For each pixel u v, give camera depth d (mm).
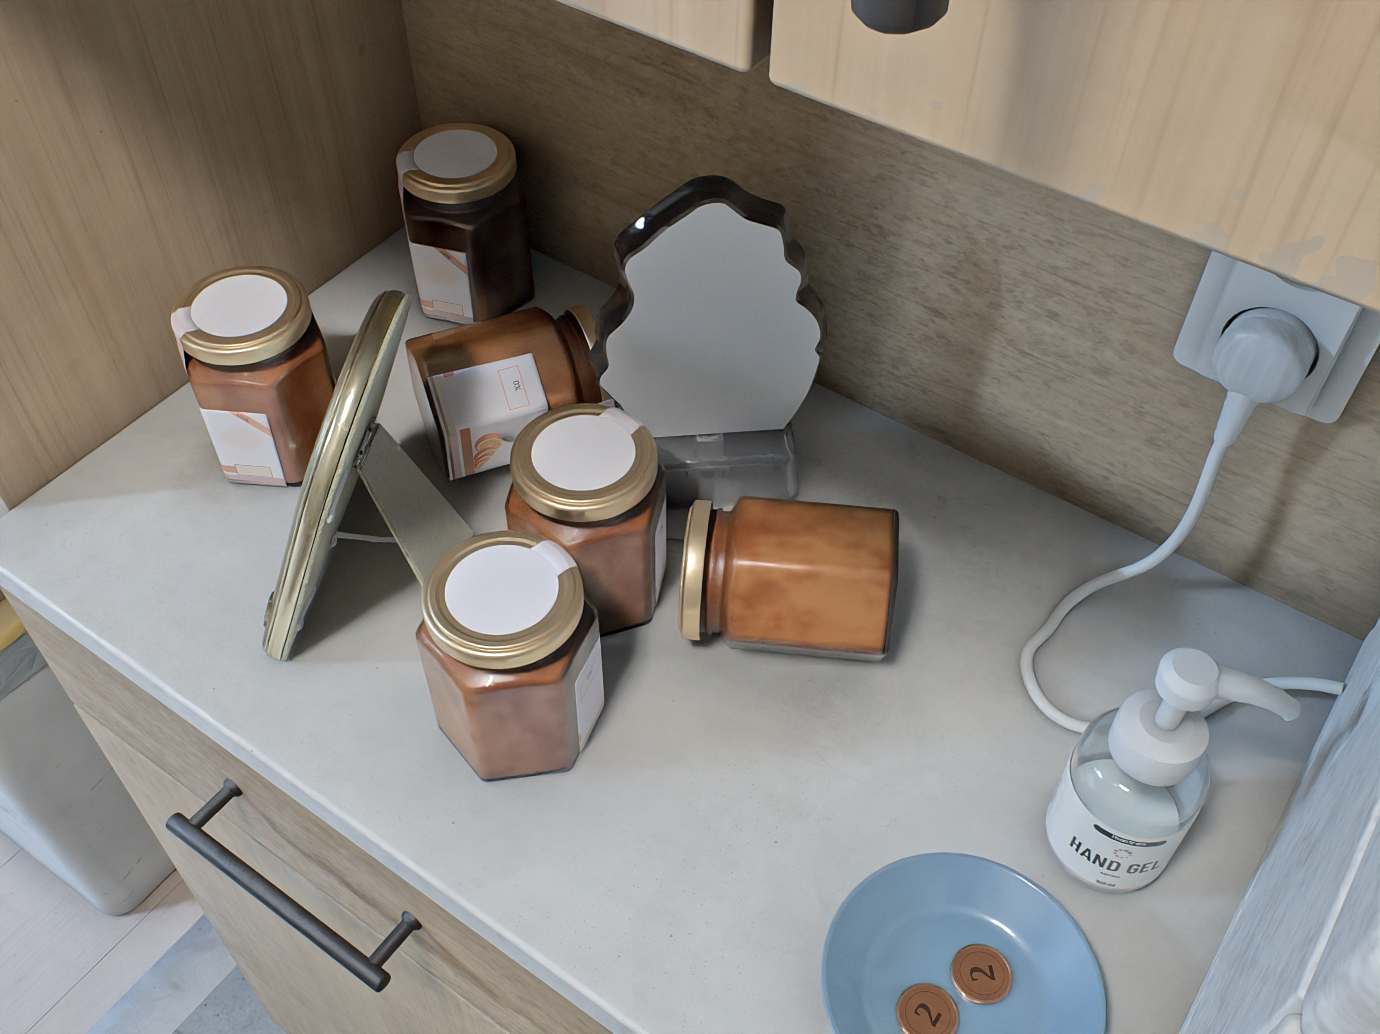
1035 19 166
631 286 612
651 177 738
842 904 538
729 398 673
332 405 535
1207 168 165
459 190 724
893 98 186
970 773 601
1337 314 531
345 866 675
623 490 580
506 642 527
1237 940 489
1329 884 360
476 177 729
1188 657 480
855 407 753
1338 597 642
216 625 651
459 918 576
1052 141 175
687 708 622
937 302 673
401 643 645
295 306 657
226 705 621
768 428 692
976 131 181
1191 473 647
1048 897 541
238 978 1481
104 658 660
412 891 627
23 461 693
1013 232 619
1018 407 686
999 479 718
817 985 538
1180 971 543
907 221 651
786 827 583
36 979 1469
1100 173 174
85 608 657
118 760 859
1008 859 574
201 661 637
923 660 641
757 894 563
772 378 665
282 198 761
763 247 602
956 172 616
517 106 766
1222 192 166
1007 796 594
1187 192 169
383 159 816
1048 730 616
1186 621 657
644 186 746
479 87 775
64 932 1504
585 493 579
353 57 757
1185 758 497
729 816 586
